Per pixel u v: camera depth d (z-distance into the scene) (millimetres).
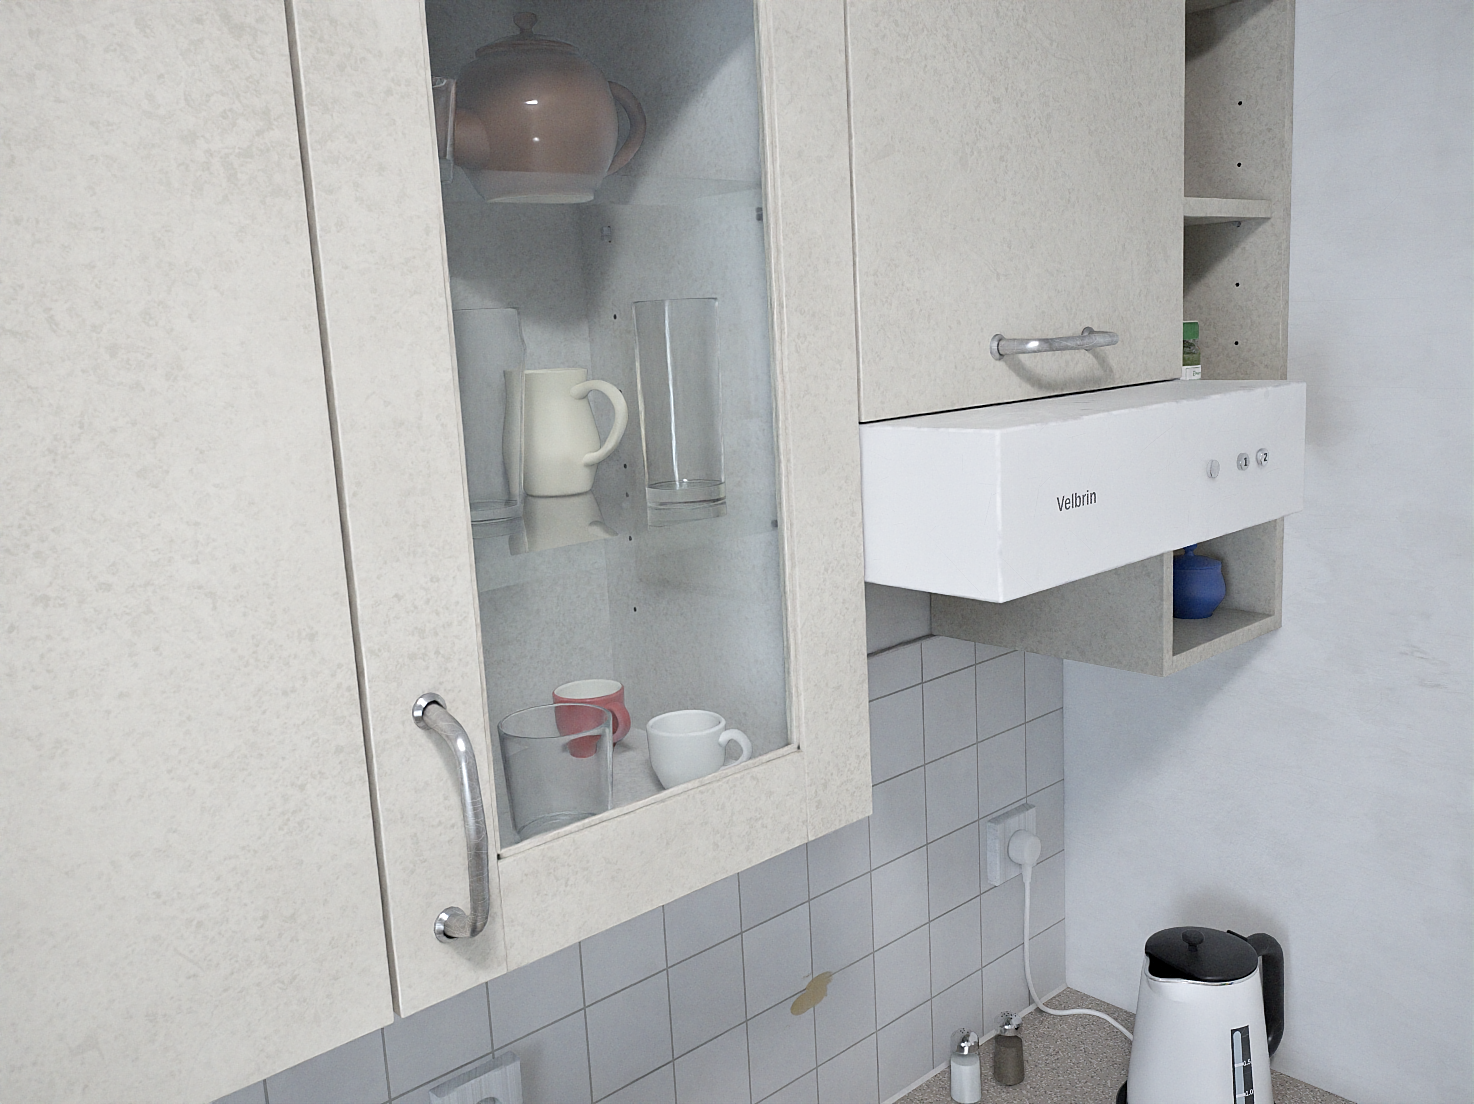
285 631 663
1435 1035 1419
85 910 610
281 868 674
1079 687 1694
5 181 559
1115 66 1110
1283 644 1477
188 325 616
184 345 616
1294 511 1155
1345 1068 1503
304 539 665
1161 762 1620
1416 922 1415
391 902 719
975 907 1625
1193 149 1443
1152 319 1189
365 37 661
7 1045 593
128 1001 628
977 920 1631
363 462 682
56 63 568
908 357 966
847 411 927
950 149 976
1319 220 1374
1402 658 1381
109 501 600
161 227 604
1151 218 1171
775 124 856
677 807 855
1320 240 1376
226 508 636
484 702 751
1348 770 1444
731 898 1335
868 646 1455
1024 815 1649
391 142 676
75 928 608
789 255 875
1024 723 1659
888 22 917
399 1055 1090
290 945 681
